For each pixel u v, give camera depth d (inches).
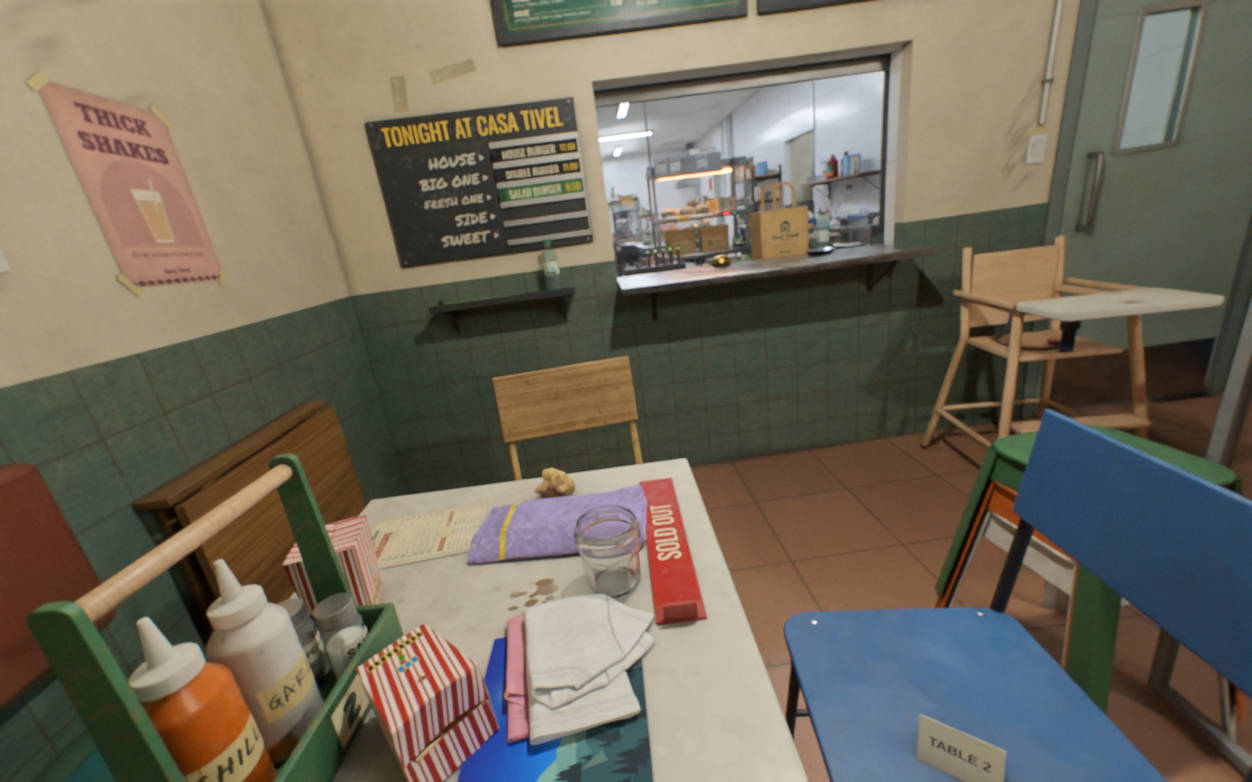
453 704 17.46
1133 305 61.33
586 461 96.47
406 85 75.84
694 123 401.95
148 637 14.65
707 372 92.66
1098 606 37.05
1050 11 78.65
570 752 17.55
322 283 76.21
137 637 41.91
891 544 69.11
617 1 73.34
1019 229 88.43
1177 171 87.19
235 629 17.14
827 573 65.34
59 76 42.51
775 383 94.18
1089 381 98.16
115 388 42.79
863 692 30.52
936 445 93.74
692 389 93.46
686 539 28.34
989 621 34.31
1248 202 89.63
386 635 22.08
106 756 13.98
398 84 75.74
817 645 34.12
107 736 13.75
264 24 71.70
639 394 93.09
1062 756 26.19
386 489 87.35
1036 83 81.54
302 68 74.42
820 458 94.72
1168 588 23.78
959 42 79.00
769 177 317.32
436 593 26.79
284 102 73.36
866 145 207.42
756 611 60.73
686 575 25.45
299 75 74.65
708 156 155.30
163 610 44.30
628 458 96.85
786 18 76.42
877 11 76.97
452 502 36.19
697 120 390.85
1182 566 23.24
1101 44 80.48
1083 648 38.02
